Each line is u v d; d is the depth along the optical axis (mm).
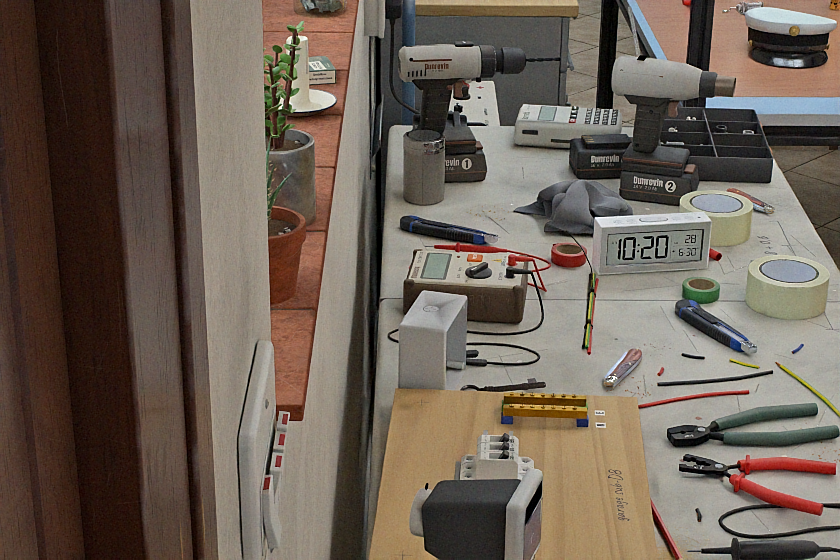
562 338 2206
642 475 1820
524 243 2507
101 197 527
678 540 1758
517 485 1382
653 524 1729
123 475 570
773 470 1893
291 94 1323
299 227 1203
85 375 554
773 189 2728
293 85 1617
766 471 1891
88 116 515
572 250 2460
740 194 2672
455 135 2732
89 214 529
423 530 1396
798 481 1871
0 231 459
